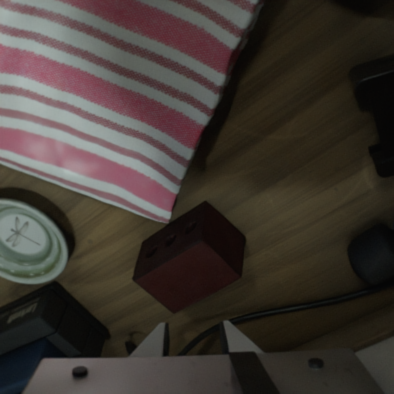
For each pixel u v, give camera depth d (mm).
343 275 445
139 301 490
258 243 434
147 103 356
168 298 411
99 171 391
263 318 487
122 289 483
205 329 505
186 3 313
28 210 408
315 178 391
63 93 357
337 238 422
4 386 442
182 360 193
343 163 381
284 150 379
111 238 447
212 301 480
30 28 329
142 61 338
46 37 333
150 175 386
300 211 410
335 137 369
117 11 320
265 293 467
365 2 311
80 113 365
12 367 460
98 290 488
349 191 394
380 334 444
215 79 330
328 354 193
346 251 429
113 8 319
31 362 446
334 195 398
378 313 462
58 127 373
